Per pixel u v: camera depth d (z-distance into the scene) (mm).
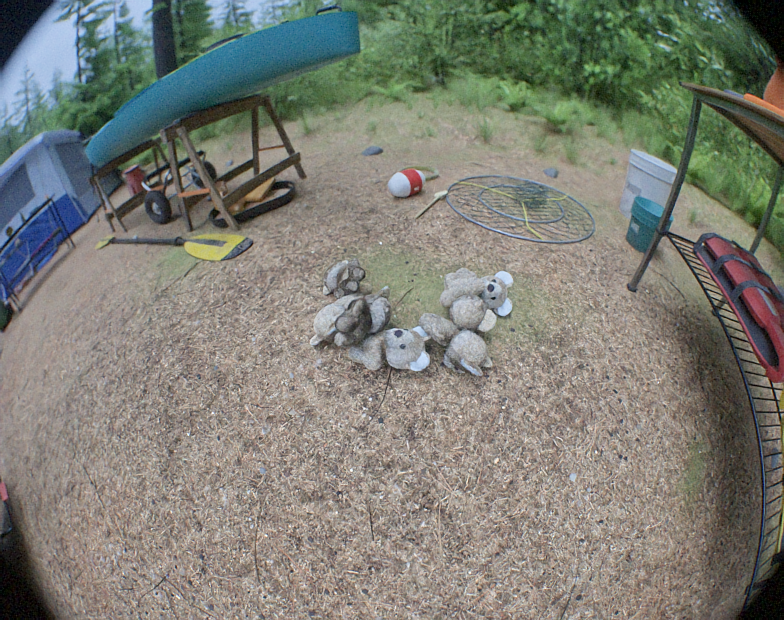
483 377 597
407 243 983
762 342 222
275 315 770
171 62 3469
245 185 1169
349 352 624
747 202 899
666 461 377
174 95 739
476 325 638
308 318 754
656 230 595
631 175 1022
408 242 987
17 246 1248
